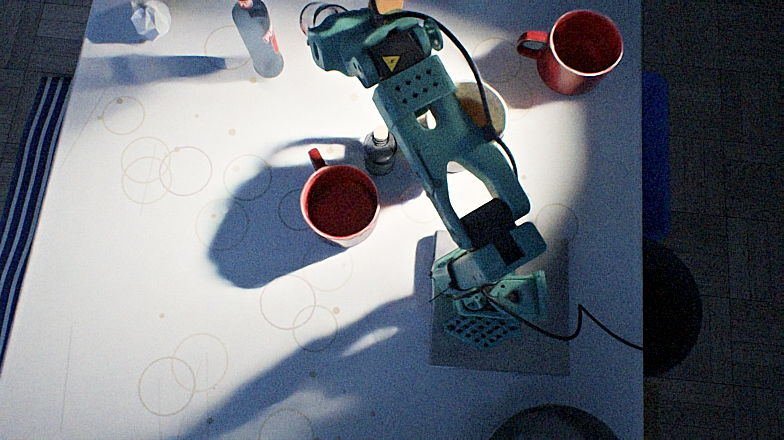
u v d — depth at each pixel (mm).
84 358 576
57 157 626
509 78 654
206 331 584
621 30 670
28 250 1336
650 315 1107
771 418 1275
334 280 597
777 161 1418
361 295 594
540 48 637
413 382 574
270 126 637
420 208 616
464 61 658
